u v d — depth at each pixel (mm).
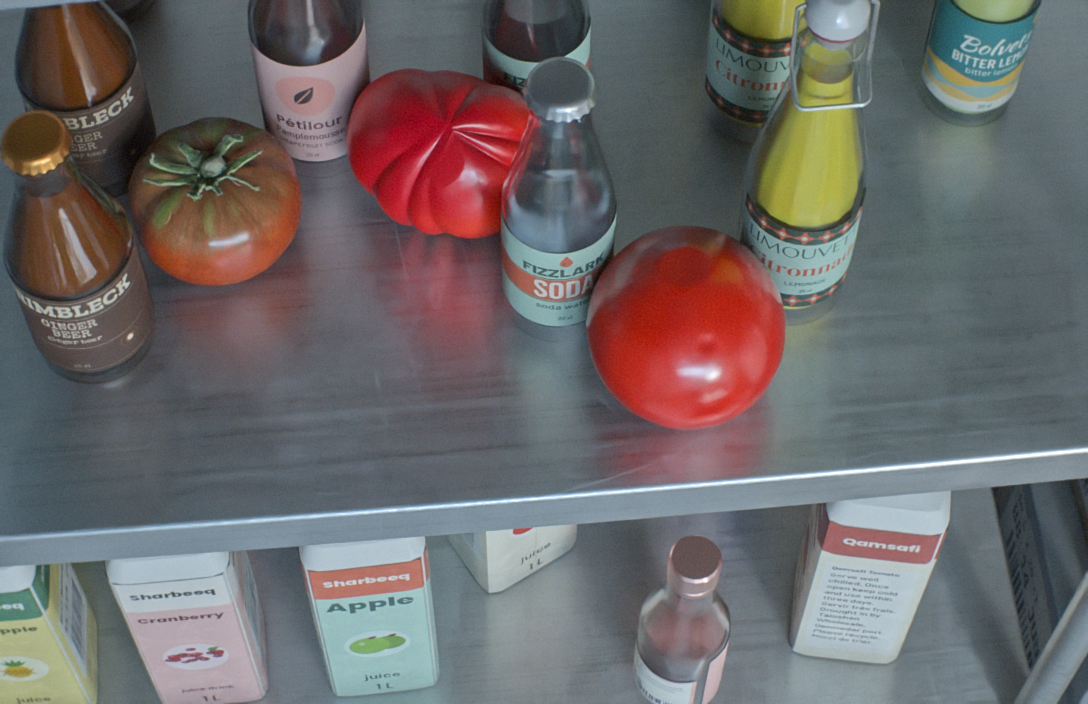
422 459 987
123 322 974
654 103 1093
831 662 1364
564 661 1365
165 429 996
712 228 1053
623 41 1114
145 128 1043
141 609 1210
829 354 1016
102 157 1029
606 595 1389
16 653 1252
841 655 1357
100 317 959
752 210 964
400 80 995
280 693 1353
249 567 1308
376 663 1309
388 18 1122
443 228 1006
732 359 941
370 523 983
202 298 1033
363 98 1006
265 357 1016
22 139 881
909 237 1050
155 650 1263
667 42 1113
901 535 1199
